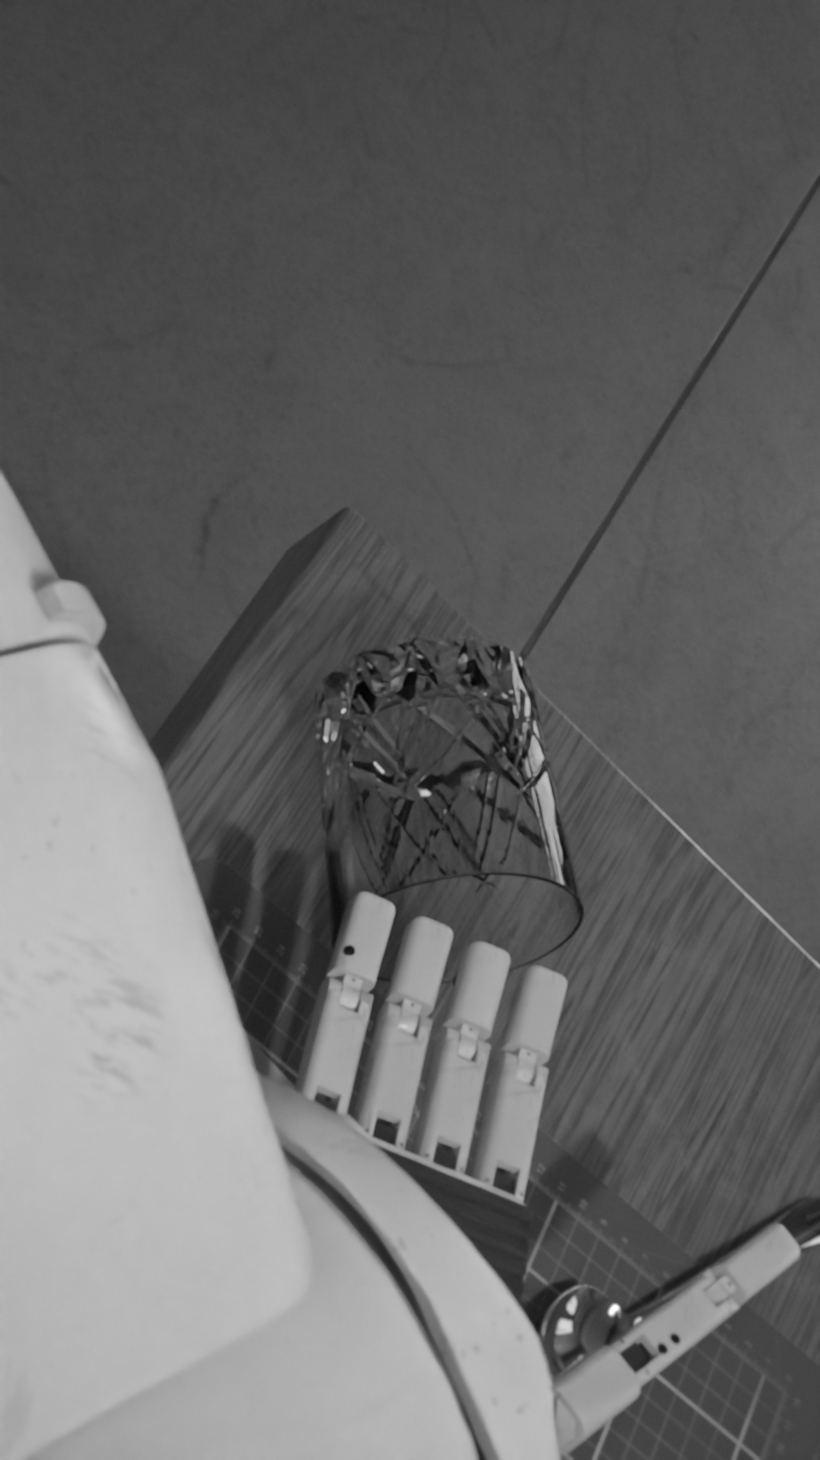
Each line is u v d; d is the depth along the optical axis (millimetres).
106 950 450
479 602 2780
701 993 1394
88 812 445
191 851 1271
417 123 2964
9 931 436
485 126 3015
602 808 1403
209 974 471
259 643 1331
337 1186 493
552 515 2870
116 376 2649
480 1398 487
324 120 2898
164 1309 462
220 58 2854
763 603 2980
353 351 2810
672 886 1409
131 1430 457
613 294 3026
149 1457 456
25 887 437
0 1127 439
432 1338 490
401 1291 491
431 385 2847
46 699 446
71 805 442
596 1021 1355
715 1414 1308
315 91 2906
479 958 1189
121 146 2748
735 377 3078
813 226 3230
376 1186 494
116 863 451
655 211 3104
